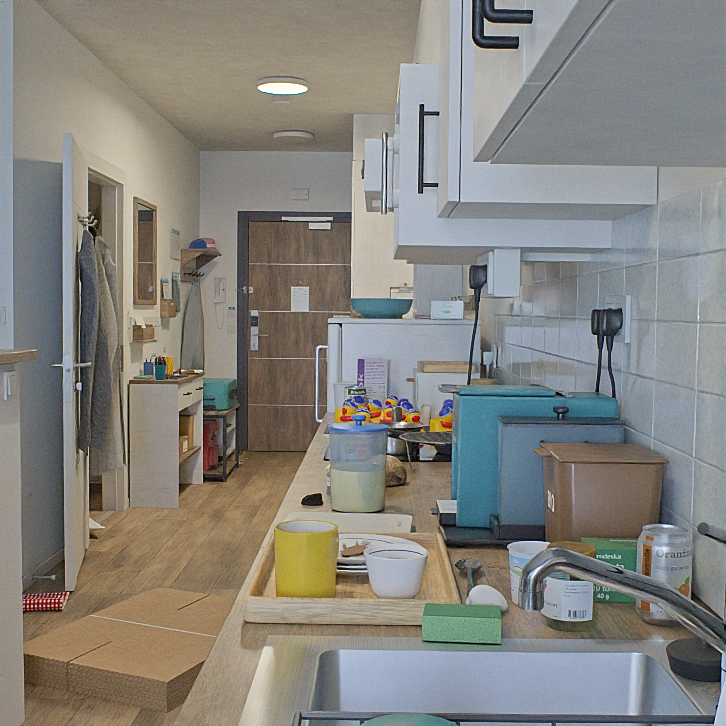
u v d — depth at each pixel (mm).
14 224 4288
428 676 1099
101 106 5615
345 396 3488
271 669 1034
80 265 4666
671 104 802
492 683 1098
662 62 668
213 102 6701
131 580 4634
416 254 2123
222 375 8882
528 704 1098
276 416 8887
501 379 3390
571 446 1500
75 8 4594
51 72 4738
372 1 4461
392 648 1106
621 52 644
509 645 1117
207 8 4588
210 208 8800
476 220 1824
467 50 1532
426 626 1126
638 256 1631
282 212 8785
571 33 609
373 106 6782
